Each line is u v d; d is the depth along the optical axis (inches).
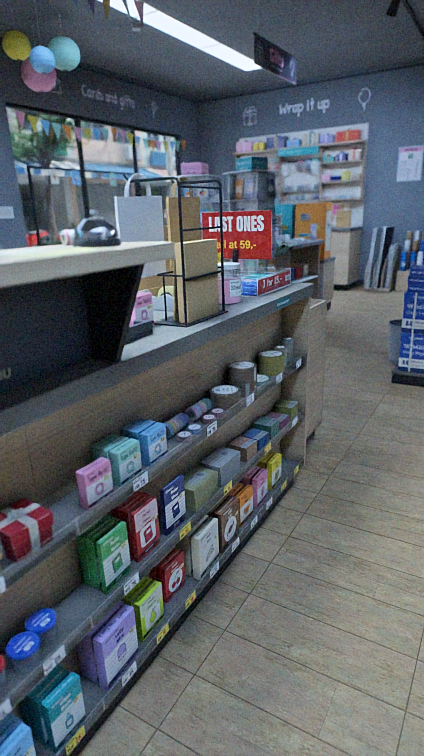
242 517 67.79
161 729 46.29
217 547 61.15
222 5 178.35
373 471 89.87
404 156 269.44
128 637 46.82
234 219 82.66
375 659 52.60
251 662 52.80
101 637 43.77
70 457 41.93
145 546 48.18
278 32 207.67
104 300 37.10
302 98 287.60
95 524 44.64
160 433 47.08
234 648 54.57
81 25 191.94
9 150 209.92
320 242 209.67
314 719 46.67
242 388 62.51
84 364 38.34
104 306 37.29
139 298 48.52
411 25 205.44
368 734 45.16
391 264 272.37
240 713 47.49
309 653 53.60
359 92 271.52
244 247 83.27
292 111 292.65
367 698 48.47
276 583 63.84
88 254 28.41
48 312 35.20
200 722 46.79
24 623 40.04
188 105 314.52
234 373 62.12
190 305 50.28
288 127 296.60
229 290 60.09
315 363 95.67
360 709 47.43
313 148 283.25
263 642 55.18
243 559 68.47
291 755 43.67
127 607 47.01
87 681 46.21
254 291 65.70
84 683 46.02
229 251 84.95
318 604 60.20
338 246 276.79
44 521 35.18
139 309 48.76
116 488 42.98
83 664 46.17
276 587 63.16
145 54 229.58
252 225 81.33
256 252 82.41
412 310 126.77
